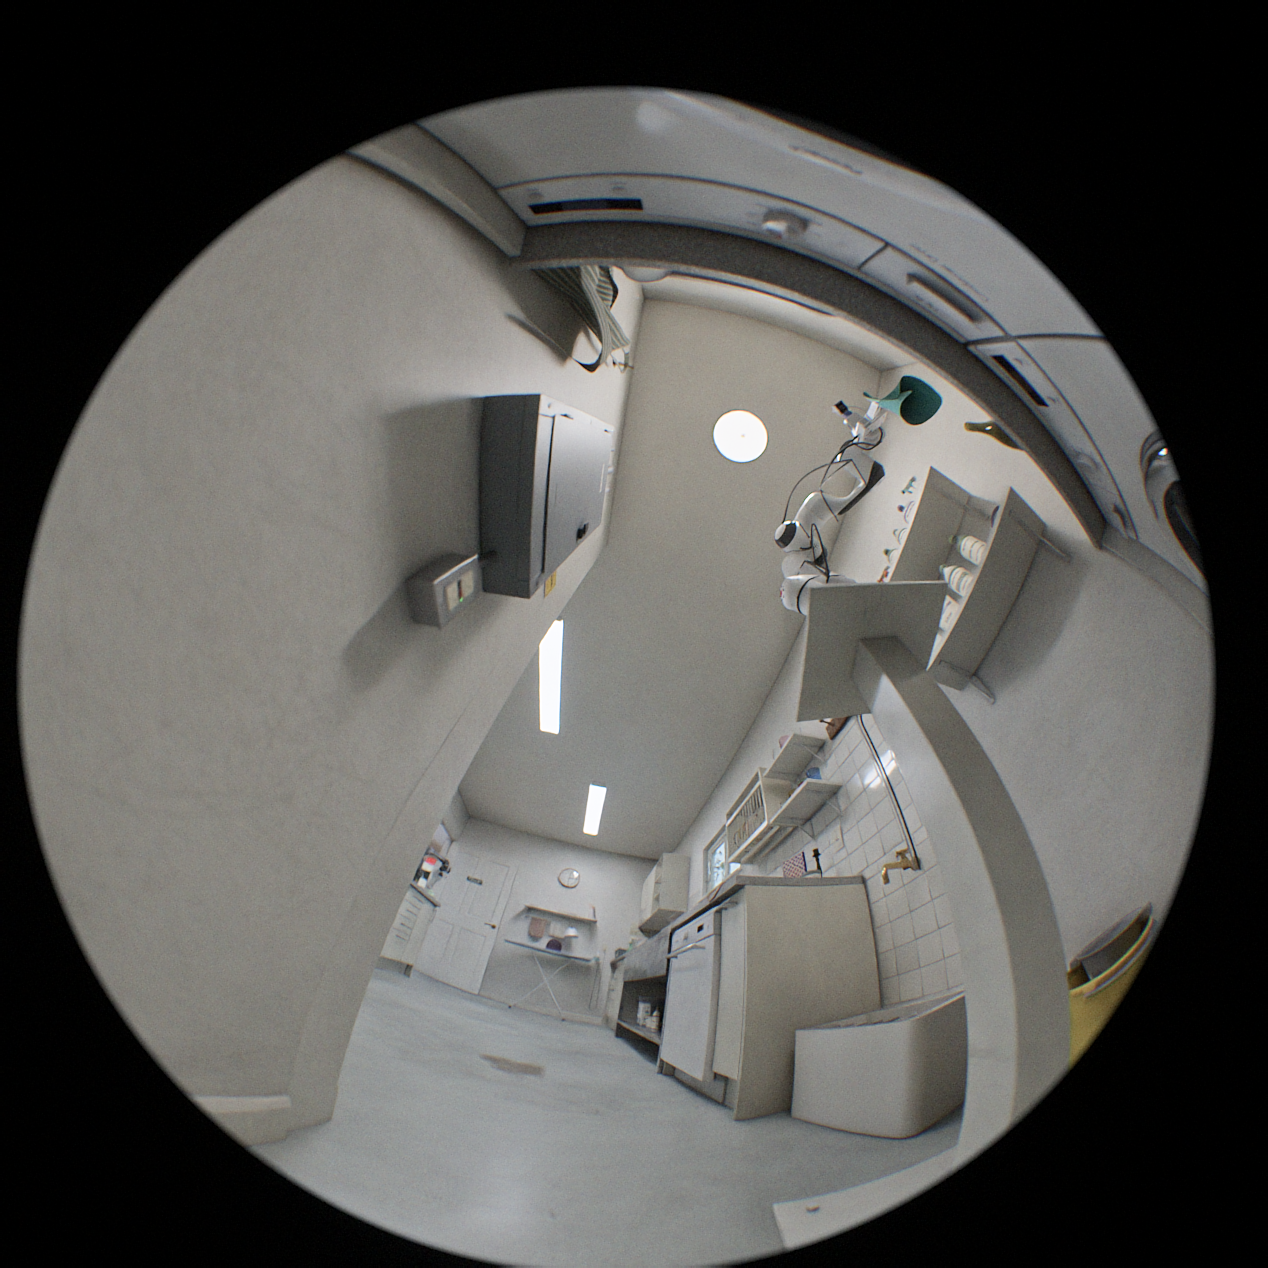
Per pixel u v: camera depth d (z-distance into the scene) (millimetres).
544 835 4783
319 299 72
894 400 453
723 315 1069
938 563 881
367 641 326
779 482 1650
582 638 2548
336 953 249
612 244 195
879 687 502
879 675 499
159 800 74
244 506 127
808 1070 390
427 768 512
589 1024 2590
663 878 3384
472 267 186
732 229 142
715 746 3049
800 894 987
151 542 55
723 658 2467
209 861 111
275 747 205
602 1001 3004
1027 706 482
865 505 1436
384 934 368
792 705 2147
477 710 693
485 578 581
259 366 72
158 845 62
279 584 187
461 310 231
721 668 2524
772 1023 613
